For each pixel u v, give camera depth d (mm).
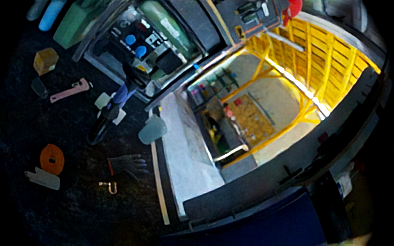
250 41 4492
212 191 808
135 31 552
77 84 415
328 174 194
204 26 606
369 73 290
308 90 2859
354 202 197
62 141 282
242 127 3833
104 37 747
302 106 2860
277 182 622
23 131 135
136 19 501
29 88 173
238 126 3915
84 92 461
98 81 582
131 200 419
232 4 494
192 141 2842
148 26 557
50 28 248
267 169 689
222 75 5233
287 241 179
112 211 322
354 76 981
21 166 98
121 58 728
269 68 3937
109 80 678
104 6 415
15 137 98
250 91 4233
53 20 223
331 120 529
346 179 186
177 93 3975
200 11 531
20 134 121
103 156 423
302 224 182
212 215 725
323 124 563
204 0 458
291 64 2970
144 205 455
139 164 557
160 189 591
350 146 176
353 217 146
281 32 2337
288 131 3024
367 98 167
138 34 572
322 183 194
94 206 277
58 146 260
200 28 611
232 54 5304
